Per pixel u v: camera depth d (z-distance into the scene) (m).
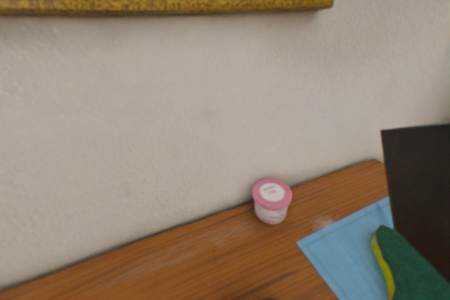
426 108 0.478
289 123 0.334
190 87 0.243
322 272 0.261
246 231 0.321
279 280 0.256
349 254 0.279
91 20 0.181
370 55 0.330
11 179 0.219
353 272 0.260
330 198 0.373
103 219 0.286
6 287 0.280
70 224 0.270
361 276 0.256
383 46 0.331
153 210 0.313
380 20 0.303
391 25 0.316
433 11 0.336
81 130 0.220
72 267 0.287
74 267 0.287
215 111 0.271
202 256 0.288
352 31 0.294
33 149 0.213
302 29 0.262
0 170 0.211
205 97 0.256
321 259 0.275
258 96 0.286
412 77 0.401
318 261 0.273
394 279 0.231
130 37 0.197
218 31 0.225
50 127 0.209
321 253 0.282
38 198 0.239
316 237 0.304
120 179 0.266
